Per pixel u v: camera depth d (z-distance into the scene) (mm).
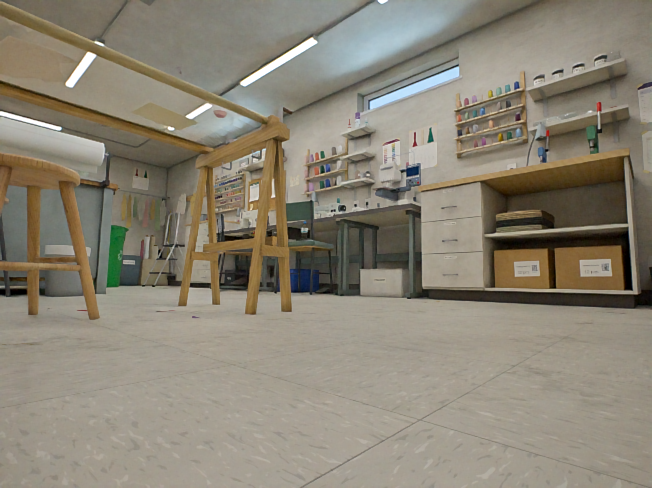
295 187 4778
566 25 2798
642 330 1017
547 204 2746
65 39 974
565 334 913
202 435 291
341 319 1198
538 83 2748
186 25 3292
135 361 547
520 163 2937
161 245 7348
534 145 2878
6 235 2473
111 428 302
